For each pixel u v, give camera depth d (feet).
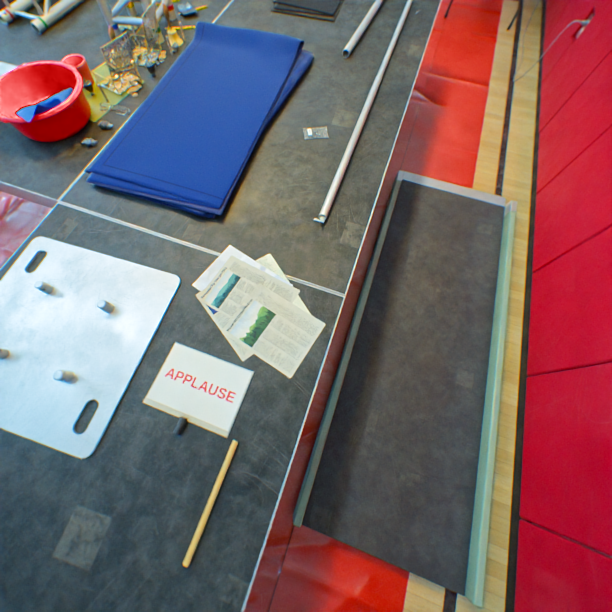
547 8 8.552
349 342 4.700
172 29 4.900
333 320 3.109
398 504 4.014
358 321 4.840
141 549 2.344
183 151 3.886
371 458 4.231
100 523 2.409
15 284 3.222
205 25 4.878
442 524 3.928
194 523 2.412
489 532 4.030
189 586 2.256
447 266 5.481
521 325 5.206
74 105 3.921
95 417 2.695
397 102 4.499
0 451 2.612
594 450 3.152
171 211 3.663
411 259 5.537
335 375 4.783
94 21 5.347
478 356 4.819
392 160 6.757
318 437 4.185
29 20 5.350
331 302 3.190
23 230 5.950
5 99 4.037
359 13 5.494
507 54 8.411
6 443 2.637
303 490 3.910
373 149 4.103
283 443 2.647
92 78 4.576
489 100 7.612
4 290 3.193
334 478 4.131
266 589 3.782
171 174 3.708
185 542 2.363
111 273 3.280
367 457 4.236
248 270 3.332
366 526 3.916
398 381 4.657
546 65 7.372
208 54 4.740
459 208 6.018
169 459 2.593
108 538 2.370
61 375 2.698
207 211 3.530
